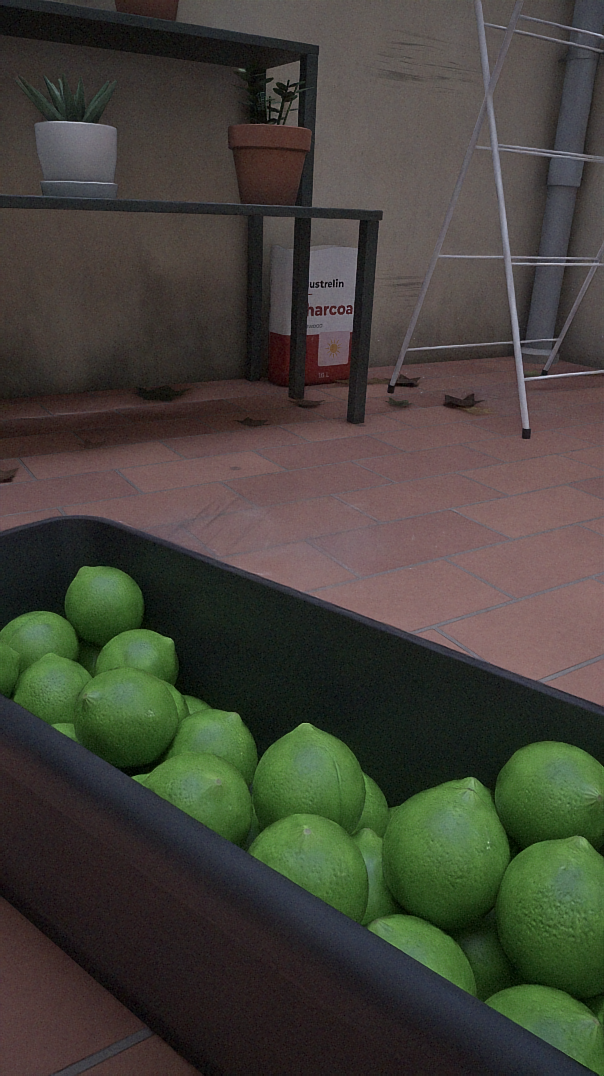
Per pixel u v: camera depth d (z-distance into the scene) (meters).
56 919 0.453
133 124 1.730
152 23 1.429
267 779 0.365
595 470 1.448
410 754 0.463
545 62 2.271
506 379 2.248
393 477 1.363
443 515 1.198
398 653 0.452
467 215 2.323
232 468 1.376
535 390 2.118
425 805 0.335
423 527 1.149
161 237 1.857
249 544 1.066
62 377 1.853
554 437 1.660
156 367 1.972
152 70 1.709
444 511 1.215
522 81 2.252
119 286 1.846
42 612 0.542
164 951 0.373
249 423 1.659
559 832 0.349
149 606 0.582
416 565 1.023
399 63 2.022
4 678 0.472
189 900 0.303
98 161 1.281
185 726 0.441
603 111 2.297
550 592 0.962
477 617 0.895
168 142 1.785
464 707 0.432
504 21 2.145
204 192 1.873
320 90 1.934
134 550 0.578
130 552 0.581
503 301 2.530
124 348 1.909
